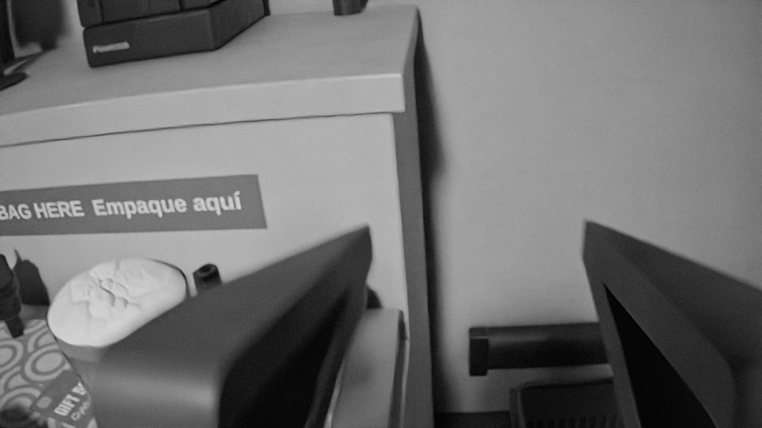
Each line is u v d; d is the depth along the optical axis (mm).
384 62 482
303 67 491
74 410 433
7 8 792
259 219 520
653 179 842
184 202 518
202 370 76
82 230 542
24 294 588
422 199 888
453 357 1017
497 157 849
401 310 551
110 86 516
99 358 79
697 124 797
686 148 816
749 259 888
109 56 596
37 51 824
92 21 579
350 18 682
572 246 903
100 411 77
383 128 474
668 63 763
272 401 115
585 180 853
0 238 558
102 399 77
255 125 481
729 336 73
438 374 1037
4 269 492
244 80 473
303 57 524
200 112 474
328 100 462
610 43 760
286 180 501
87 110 480
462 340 999
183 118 478
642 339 114
